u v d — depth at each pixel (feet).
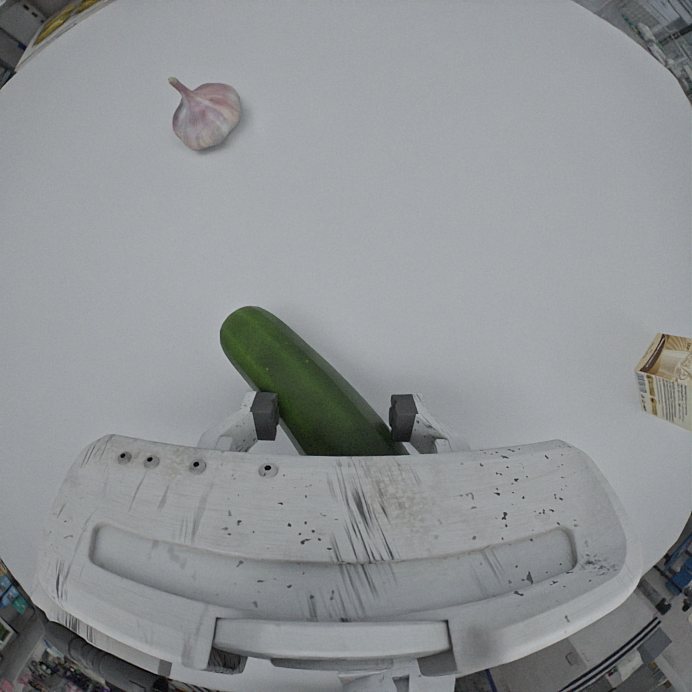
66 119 0.568
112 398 0.718
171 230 0.668
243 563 0.205
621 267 0.740
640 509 0.938
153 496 0.242
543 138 0.672
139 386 0.717
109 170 0.625
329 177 0.672
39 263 0.643
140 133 0.616
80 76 0.535
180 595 0.165
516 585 0.175
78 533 0.178
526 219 0.707
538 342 0.756
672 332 0.794
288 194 0.674
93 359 0.699
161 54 0.568
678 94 0.599
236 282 0.696
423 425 0.409
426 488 0.274
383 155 0.670
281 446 0.757
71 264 0.656
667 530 1.062
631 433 0.839
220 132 0.568
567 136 0.671
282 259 0.695
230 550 0.207
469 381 0.759
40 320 0.669
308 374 0.488
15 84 0.448
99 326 0.688
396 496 0.267
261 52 0.600
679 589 2.204
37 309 0.663
